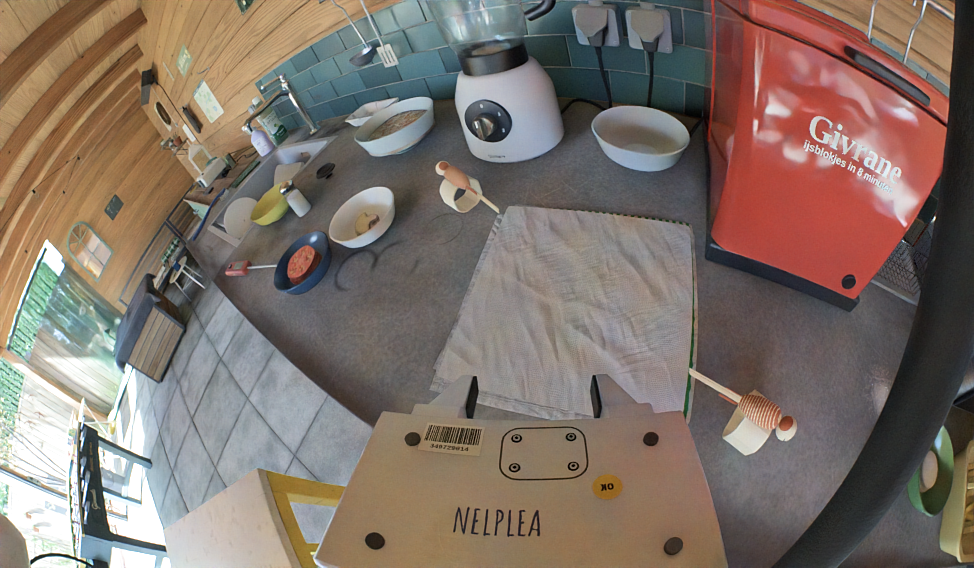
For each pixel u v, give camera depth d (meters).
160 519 1.140
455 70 0.642
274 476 0.311
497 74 0.385
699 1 0.262
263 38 0.712
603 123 0.437
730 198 0.227
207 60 0.883
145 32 0.698
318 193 0.647
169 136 2.257
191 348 2.089
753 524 0.149
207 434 1.509
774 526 0.135
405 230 0.476
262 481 0.283
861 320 0.180
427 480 0.097
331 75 0.790
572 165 0.458
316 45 0.689
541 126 0.440
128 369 2.396
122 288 2.446
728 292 0.282
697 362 0.259
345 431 1.314
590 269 0.346
